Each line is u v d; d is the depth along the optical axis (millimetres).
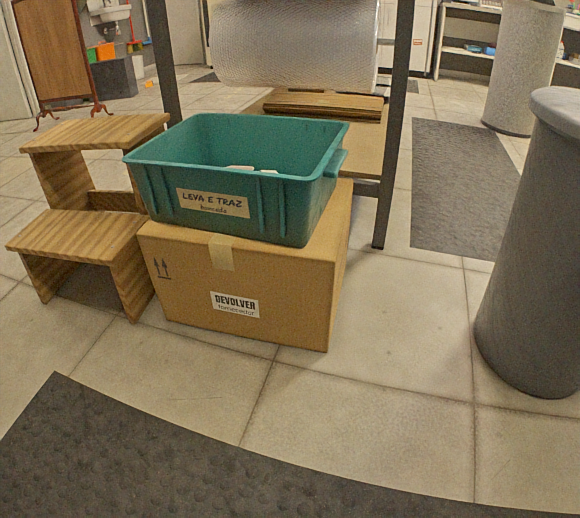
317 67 946
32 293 970
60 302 938
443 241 1091
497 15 2838
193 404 698
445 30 3101
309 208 587
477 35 3015
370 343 805
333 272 637
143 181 667
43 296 918
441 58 3310
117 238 789
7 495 515
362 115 1333
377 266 1015
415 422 646
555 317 533
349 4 851
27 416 654
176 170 619
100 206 1086
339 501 538
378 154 1084
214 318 817
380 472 575
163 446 622
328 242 661
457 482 543
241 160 883
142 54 3991
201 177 610
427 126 1984
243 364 775
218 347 813
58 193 938
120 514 517
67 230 829
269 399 705
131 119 865
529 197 540
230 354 797
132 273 839
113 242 777
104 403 692
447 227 1153
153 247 723
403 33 692
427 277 970
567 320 516
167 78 935
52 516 499
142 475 576
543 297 542
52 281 951
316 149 800
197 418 674
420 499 528
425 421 645
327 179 682
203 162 905
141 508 528
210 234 695
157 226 727
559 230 478
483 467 558
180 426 659
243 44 956
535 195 520
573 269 474
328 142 780
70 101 2847
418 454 594
